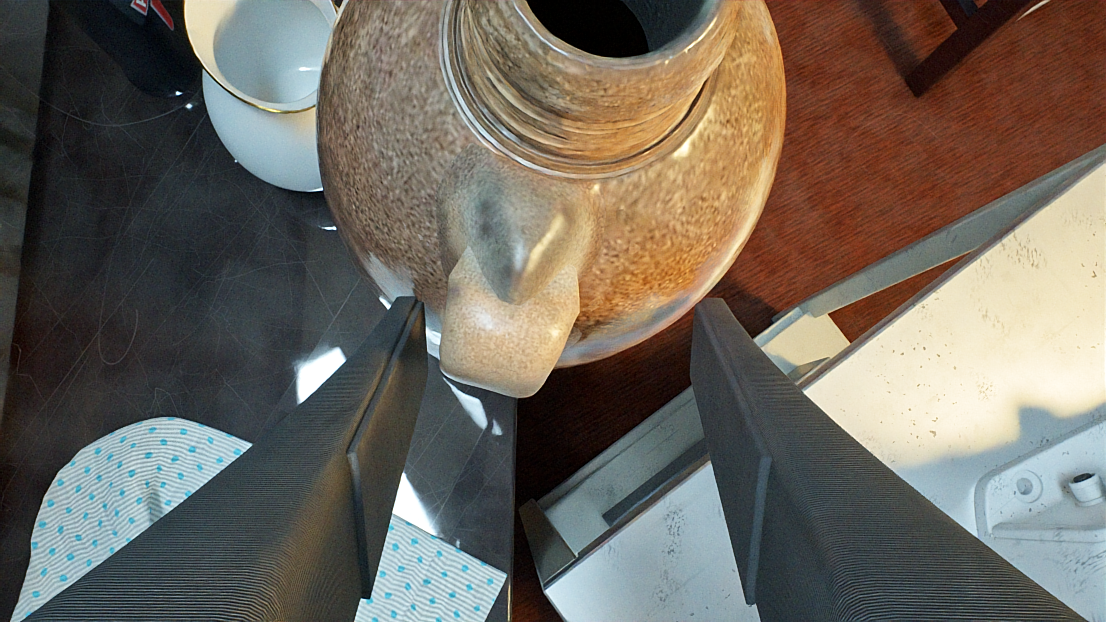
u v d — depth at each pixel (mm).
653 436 1046
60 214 489
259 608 74
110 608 73
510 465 477
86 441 470
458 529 471
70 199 490
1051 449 472
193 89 503
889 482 91
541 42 95
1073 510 443
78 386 475
